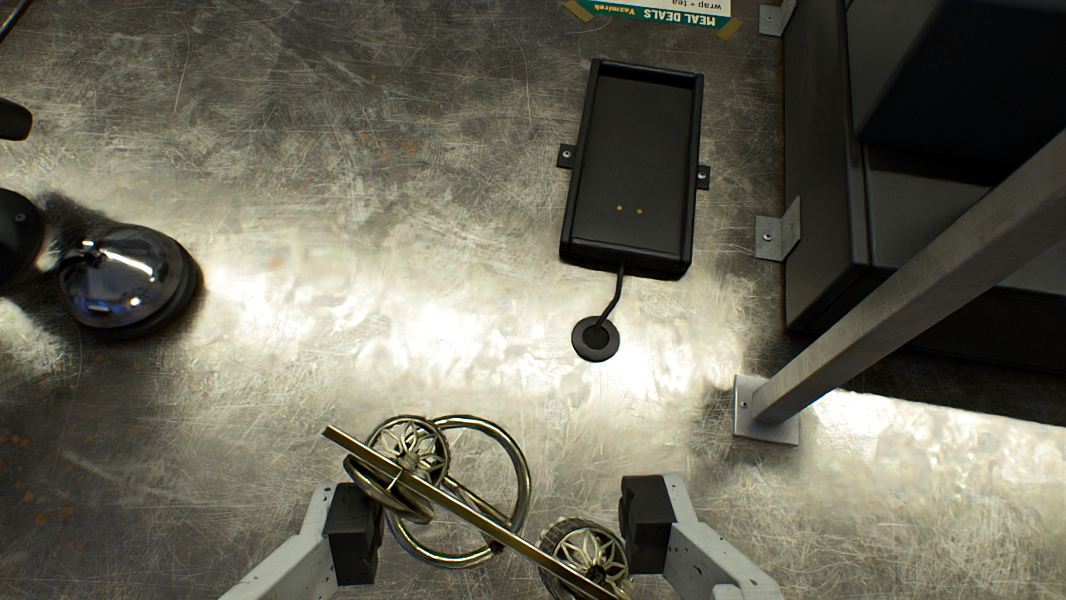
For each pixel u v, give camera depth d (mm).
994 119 379
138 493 397
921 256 255
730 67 578
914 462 424
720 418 432
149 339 442
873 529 404
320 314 455
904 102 379
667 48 586
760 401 418
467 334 453
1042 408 444
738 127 547
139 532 387
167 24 575
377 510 151
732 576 128
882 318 278
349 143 524
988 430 436
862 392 444
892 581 391
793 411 399
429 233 489
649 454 420
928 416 439
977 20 331
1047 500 416
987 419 439
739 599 123
